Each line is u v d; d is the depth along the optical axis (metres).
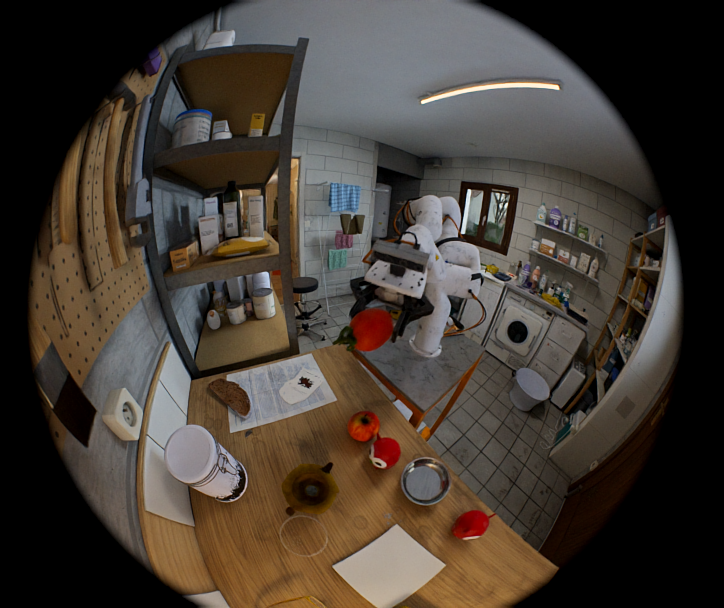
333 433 0.402
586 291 1.155
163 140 0.237
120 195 0.130
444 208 0.595
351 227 2.213
